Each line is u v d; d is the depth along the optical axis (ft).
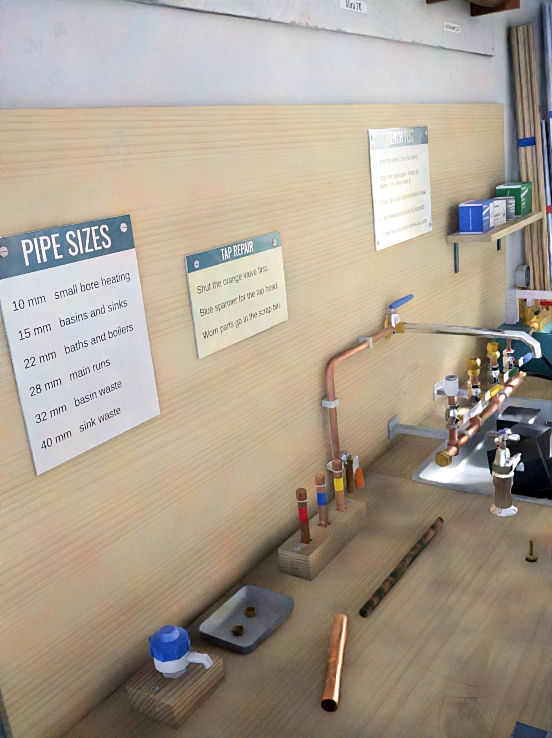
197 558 3.591
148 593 3.312
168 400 3.325
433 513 4.411
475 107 6.343
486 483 5.256
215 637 3.367
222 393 3.655
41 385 2.713
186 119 3.275
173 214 3.255
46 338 2.716
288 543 3.959
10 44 2.566
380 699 2.974
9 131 2.524
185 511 3.486
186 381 3.419
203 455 3.568
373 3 4.699
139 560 3.246
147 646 3.333
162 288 3.234
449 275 6.120
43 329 2.701
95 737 2.922
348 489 4.775
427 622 3.422
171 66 3.255
